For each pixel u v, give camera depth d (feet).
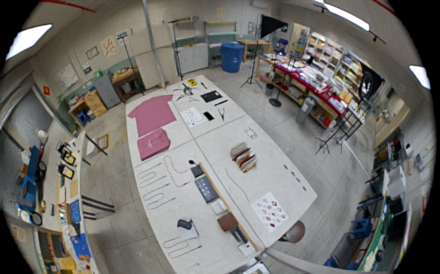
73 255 1.221
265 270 1.814
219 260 2.153
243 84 10.102
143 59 5.168
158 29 4.281
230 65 11.150
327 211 4.390
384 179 2.516
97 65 6.721
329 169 5.788
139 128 4.487
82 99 6.707
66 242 1.405
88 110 8.764
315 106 7.992
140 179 3.358
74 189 2.818
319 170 5.833
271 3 8.837
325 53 8.989
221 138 4.181
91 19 3.364
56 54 2.886
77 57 4.799
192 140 4.149
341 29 5.119
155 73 6.228
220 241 2.462
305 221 4.360
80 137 4.354
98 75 7.023
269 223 2.646
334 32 6.193
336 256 2.576
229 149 3.942
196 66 11.731
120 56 7.624
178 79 11.301
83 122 7.930
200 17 8.453
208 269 2.015
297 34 12.072
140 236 4.157
